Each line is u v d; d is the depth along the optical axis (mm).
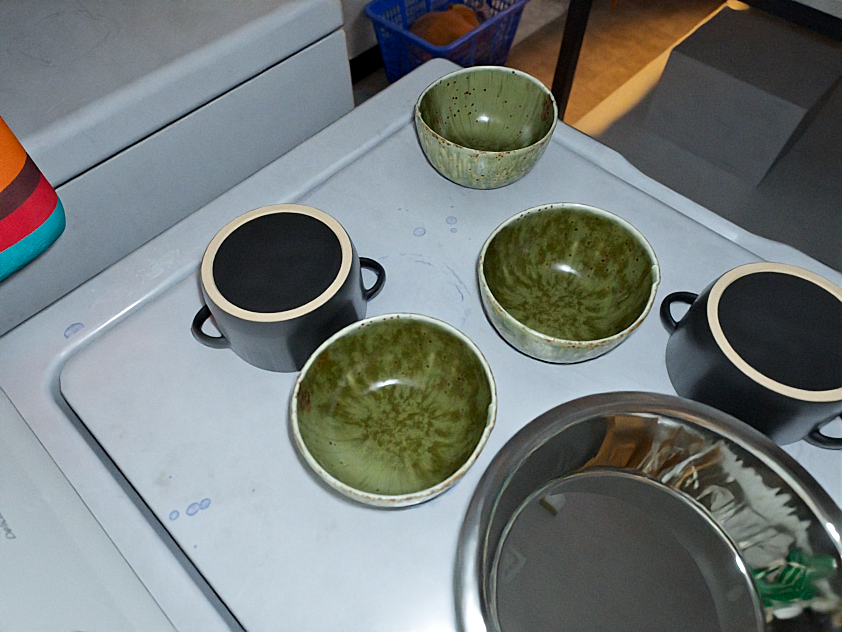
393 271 496
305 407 374
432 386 421
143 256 507
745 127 1404
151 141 657
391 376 425
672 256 502
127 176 661
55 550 338
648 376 439
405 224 525
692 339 398
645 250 420
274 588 361
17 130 571
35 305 670
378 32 1927
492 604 343
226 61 666
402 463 394
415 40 1787
